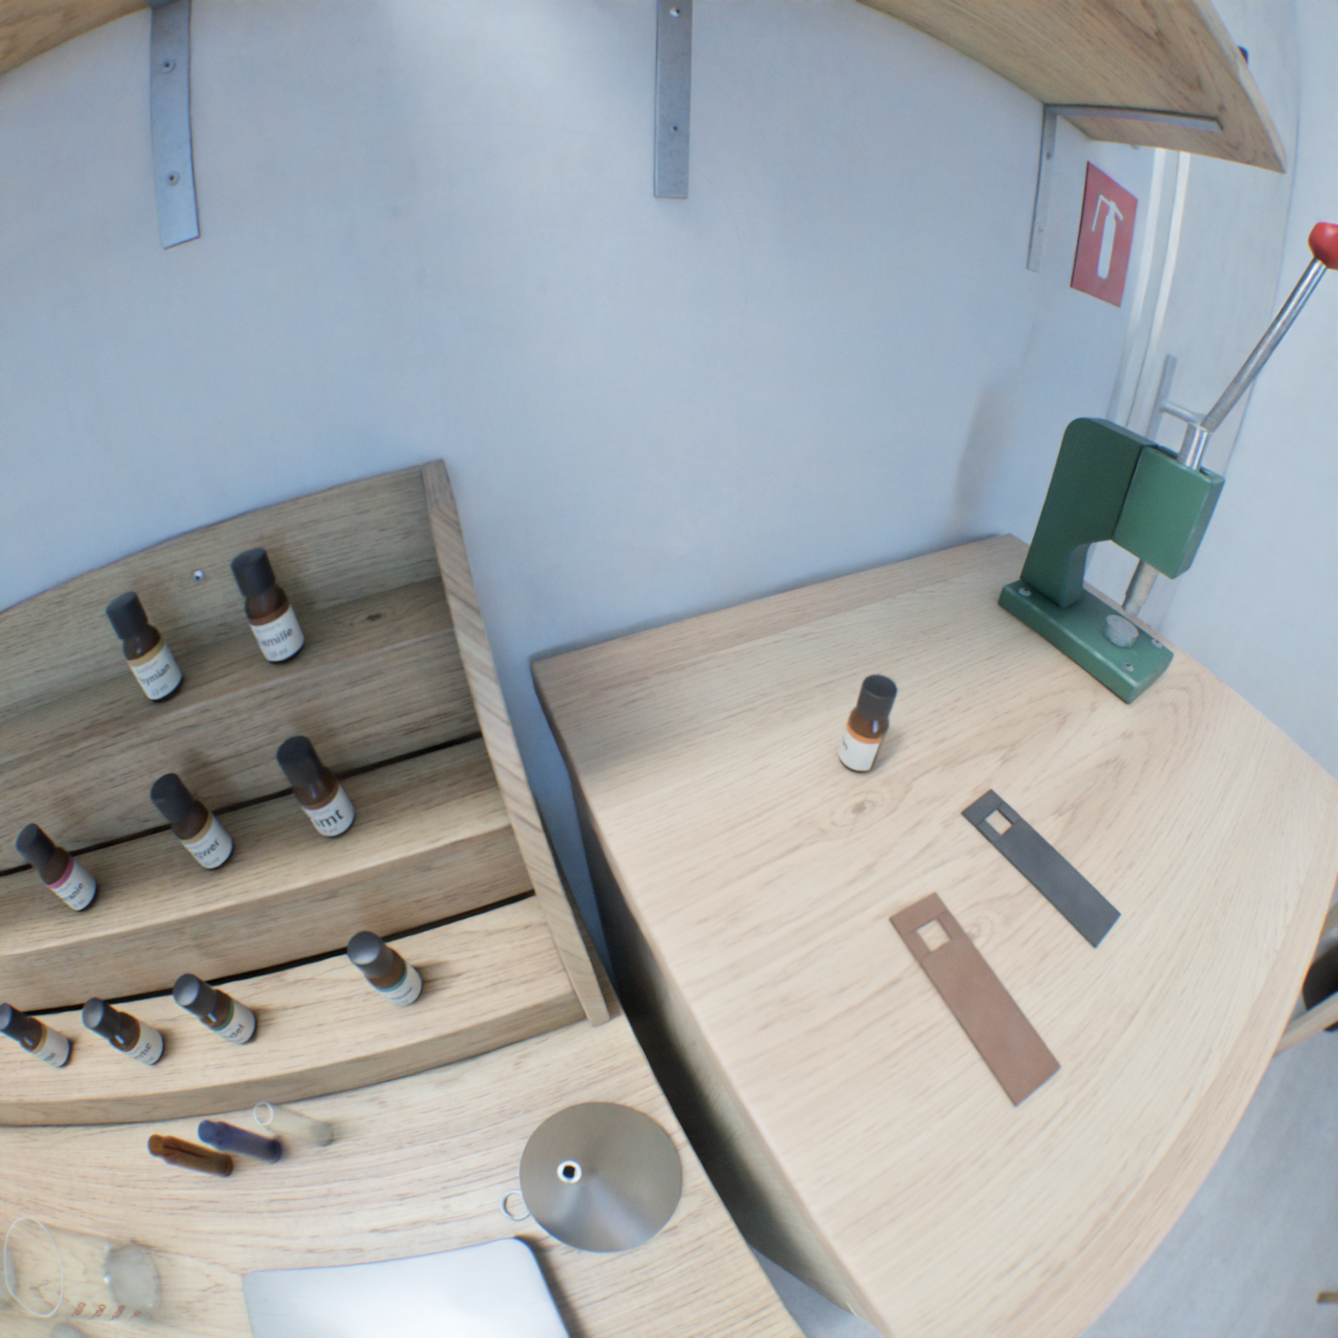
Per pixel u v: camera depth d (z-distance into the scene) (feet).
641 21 0.652
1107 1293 0.300
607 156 0.810
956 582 1.688
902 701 1.254
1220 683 1.305
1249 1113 1.944
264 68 0.441
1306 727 3.091
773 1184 0.848
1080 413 1.925
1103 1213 0.401
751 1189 1.117
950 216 1.167
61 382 0.532
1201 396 2.284
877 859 0.931
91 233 0.434
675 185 0.885
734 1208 1.701
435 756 1.051
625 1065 1.009
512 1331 0.500
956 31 0.751
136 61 0.298
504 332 0.939
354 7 0.443
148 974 0.726
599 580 1.363
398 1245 0.630
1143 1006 0.643
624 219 0.902
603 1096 0.951
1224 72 0.422
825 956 0.792
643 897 0.875
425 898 0.975
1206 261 1.634
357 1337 0.417
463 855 0.954
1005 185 1.160
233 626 0.903
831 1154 0.551
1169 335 1.786
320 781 0.819
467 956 0.977
